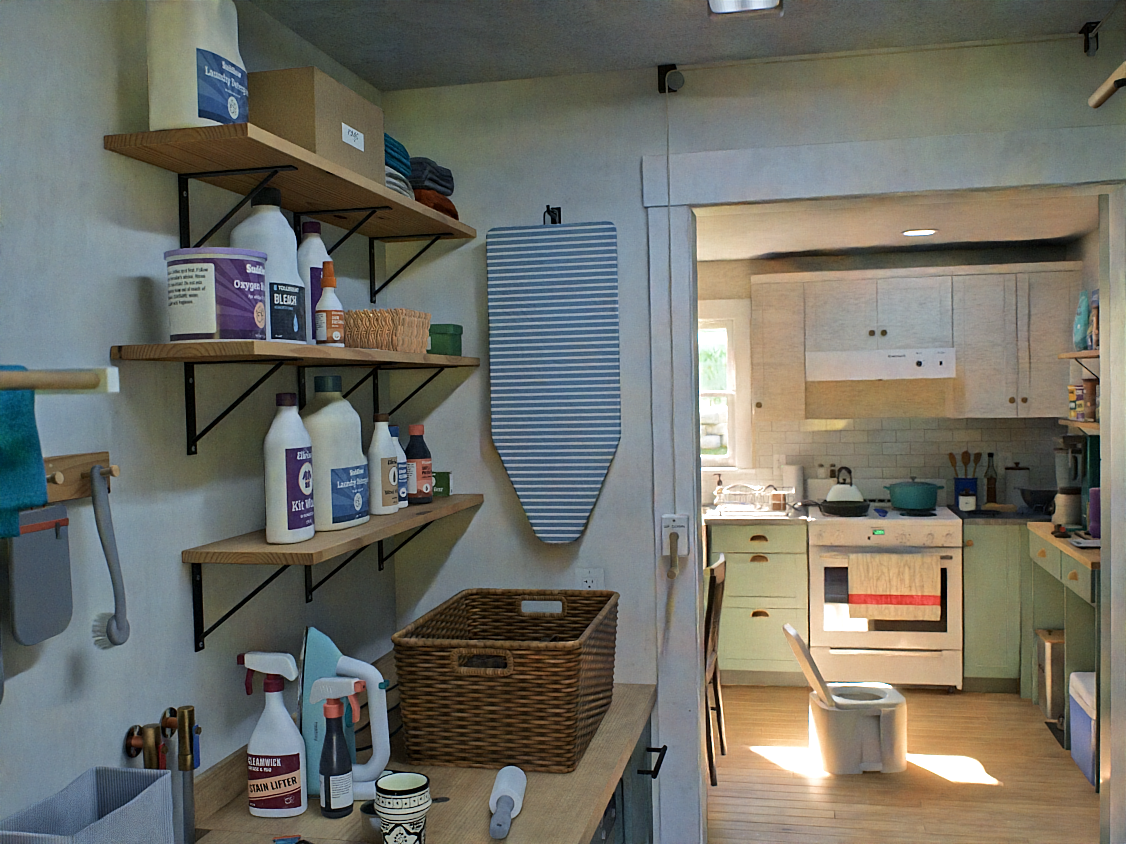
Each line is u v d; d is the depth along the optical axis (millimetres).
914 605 5350
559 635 2369
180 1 1483
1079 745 4351
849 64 2318
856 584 5402
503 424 2450
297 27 2088
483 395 2529
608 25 2123
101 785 1435
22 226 1364
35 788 1370
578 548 2494
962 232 5220
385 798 1532
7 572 1330
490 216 2508
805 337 5787
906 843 3703
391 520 2044
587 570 2486
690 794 2441
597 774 1896
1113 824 2349
